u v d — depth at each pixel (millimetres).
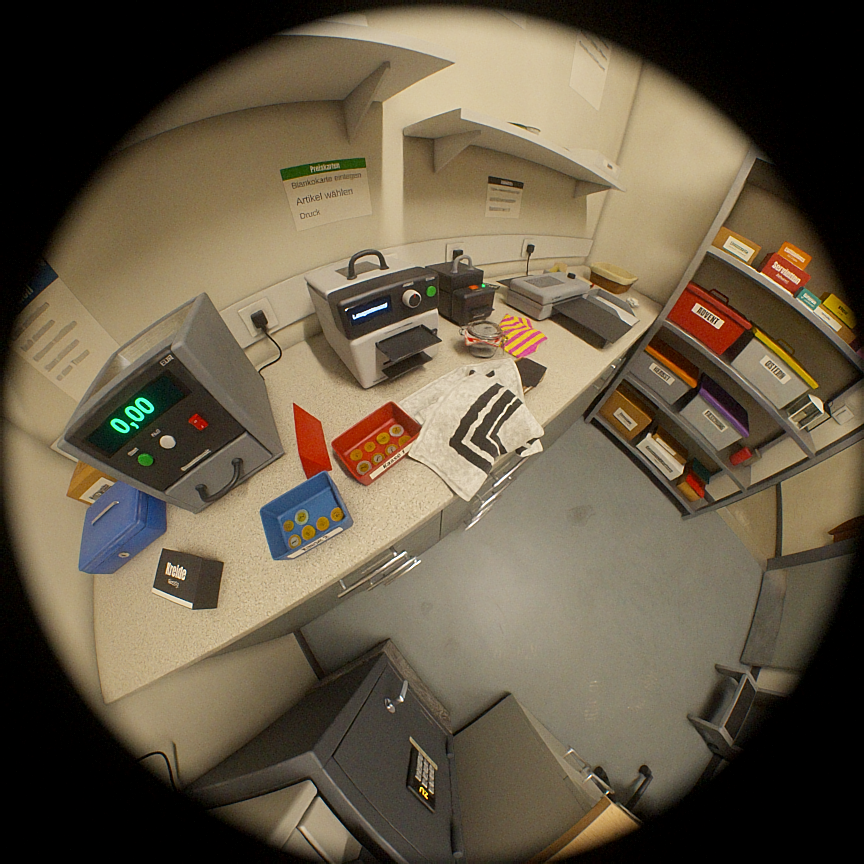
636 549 1027
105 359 235
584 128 413
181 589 199
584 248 1040
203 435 244
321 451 369
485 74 215
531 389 470
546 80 241
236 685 370
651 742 408
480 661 799
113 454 150
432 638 867
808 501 663
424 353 473
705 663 566
